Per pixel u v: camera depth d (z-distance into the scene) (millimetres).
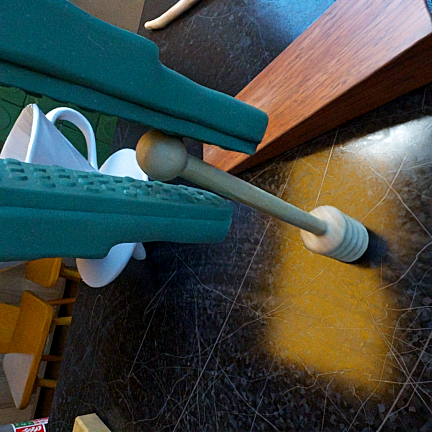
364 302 133
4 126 1322
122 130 365
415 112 137
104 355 273
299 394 143
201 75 270
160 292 237
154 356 224
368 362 127
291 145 177
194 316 205
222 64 252
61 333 2193
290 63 173
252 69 223
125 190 68
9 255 55
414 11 120
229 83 239
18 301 1959
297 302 155
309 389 141
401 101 143
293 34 202
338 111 151
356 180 149
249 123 75
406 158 135
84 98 52
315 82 155
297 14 204
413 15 120
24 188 53
